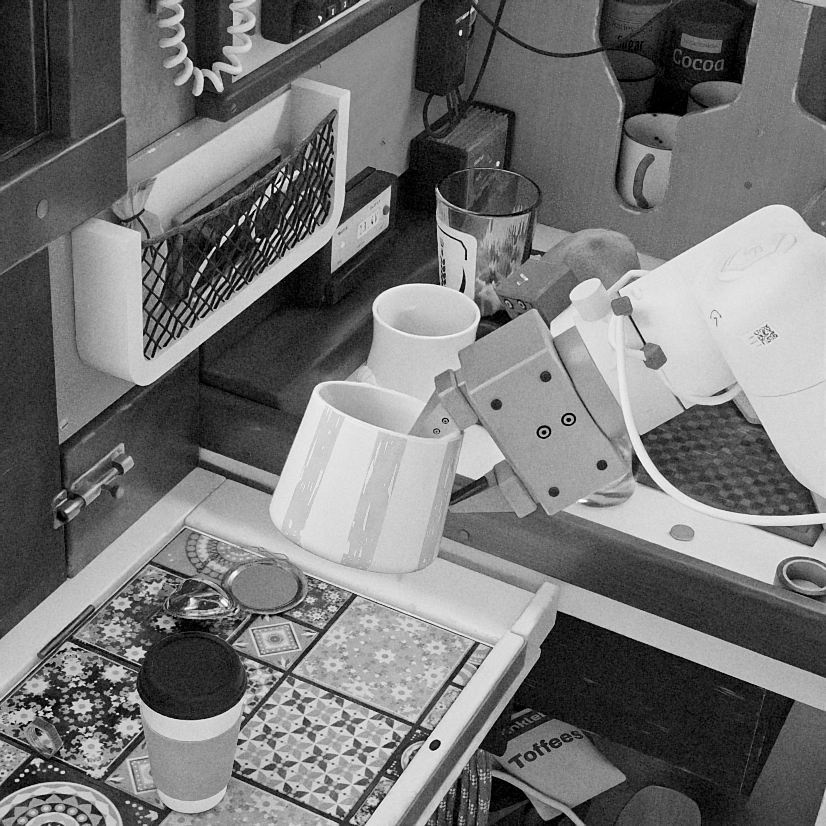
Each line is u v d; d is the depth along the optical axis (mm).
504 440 915
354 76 1421
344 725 1136
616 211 1640
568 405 908
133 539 1284
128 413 1235
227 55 1173
